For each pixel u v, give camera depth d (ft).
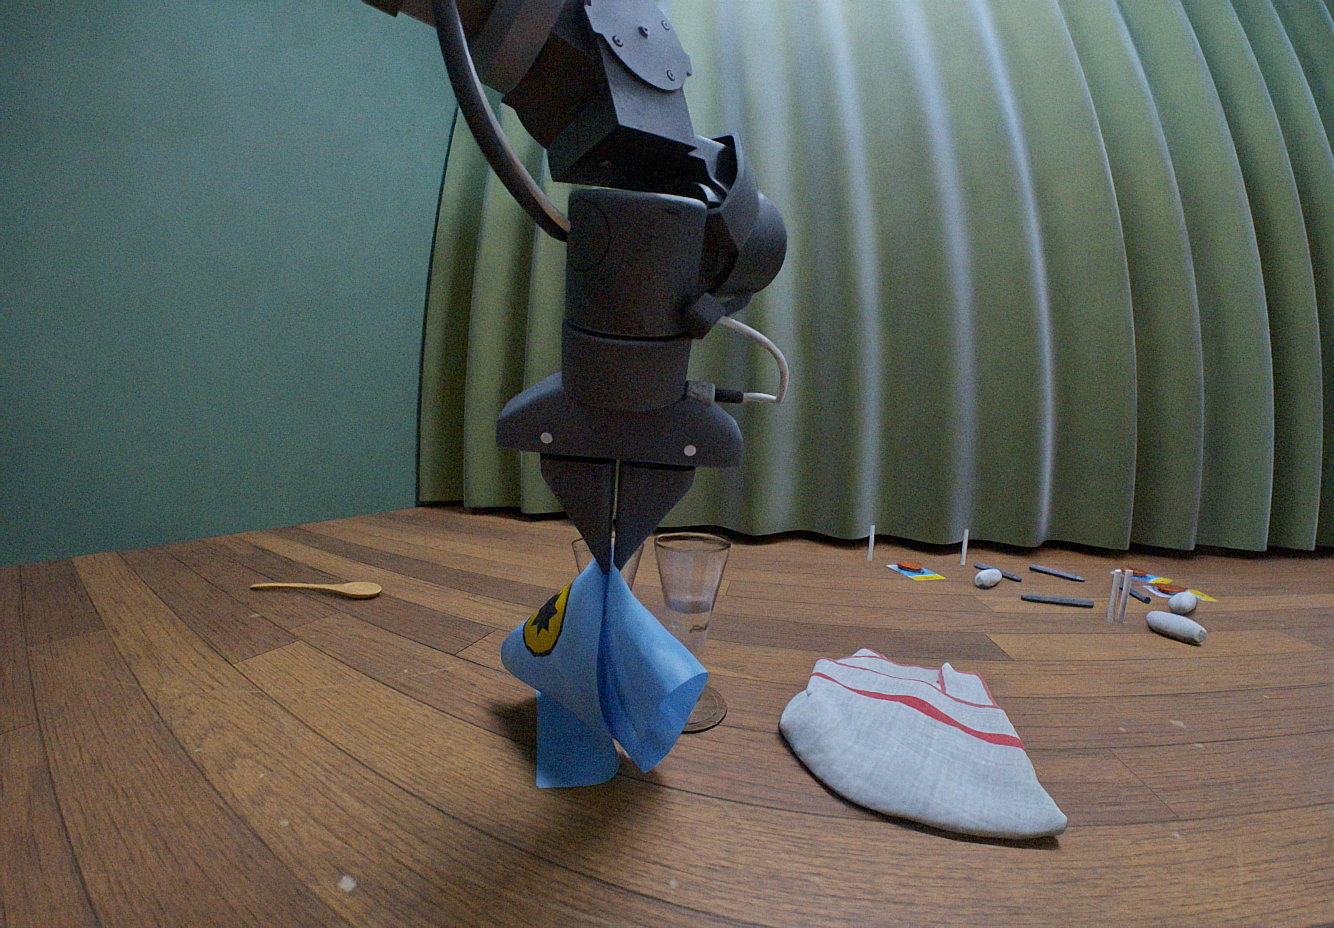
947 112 2.784
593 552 0.799
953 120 2.784
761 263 0.588
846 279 3.002
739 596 2.084
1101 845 0.449
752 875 0.561
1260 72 1.412
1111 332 2.292
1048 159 2.525
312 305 3.072
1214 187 1.841
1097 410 2.438
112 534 1.699
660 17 0.402
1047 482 2.636
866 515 3.107
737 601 2.011
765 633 1.628
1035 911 0.382
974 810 0.581
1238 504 1.912
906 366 3.037
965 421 2.784
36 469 1.295
